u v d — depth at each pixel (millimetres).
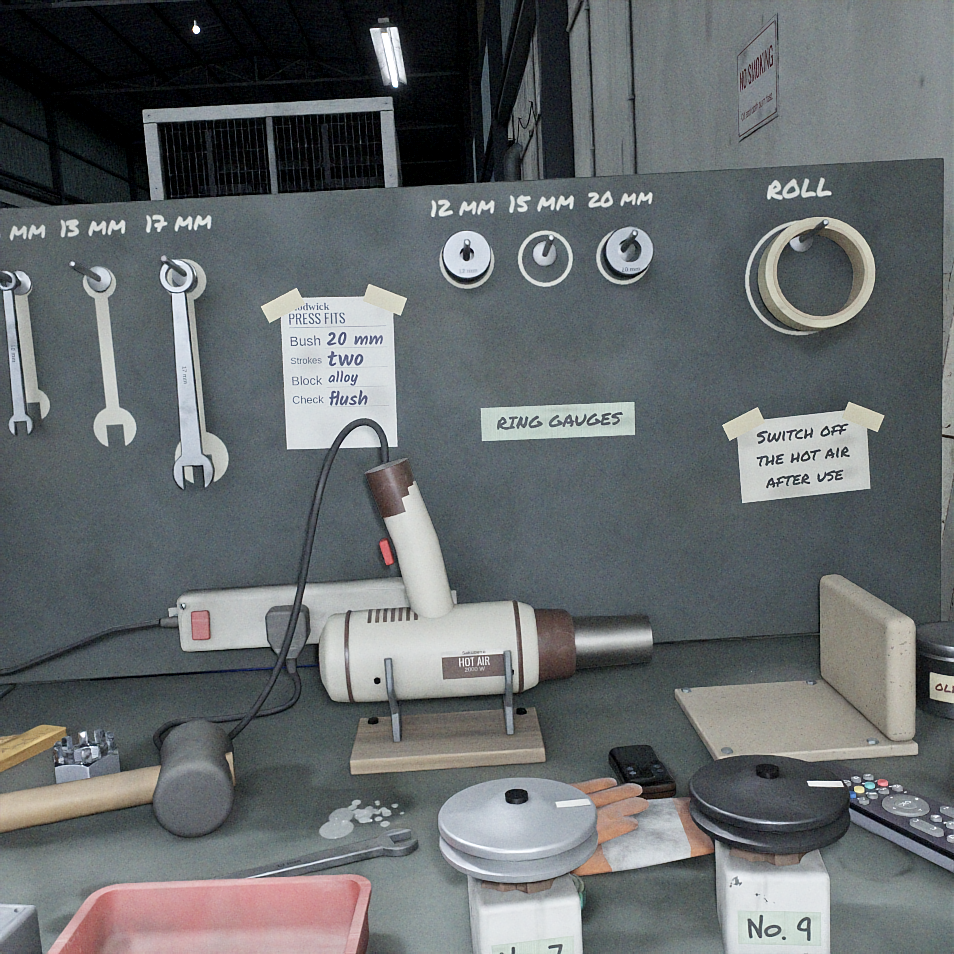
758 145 2274
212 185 3205
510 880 480
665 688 934
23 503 934
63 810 704
